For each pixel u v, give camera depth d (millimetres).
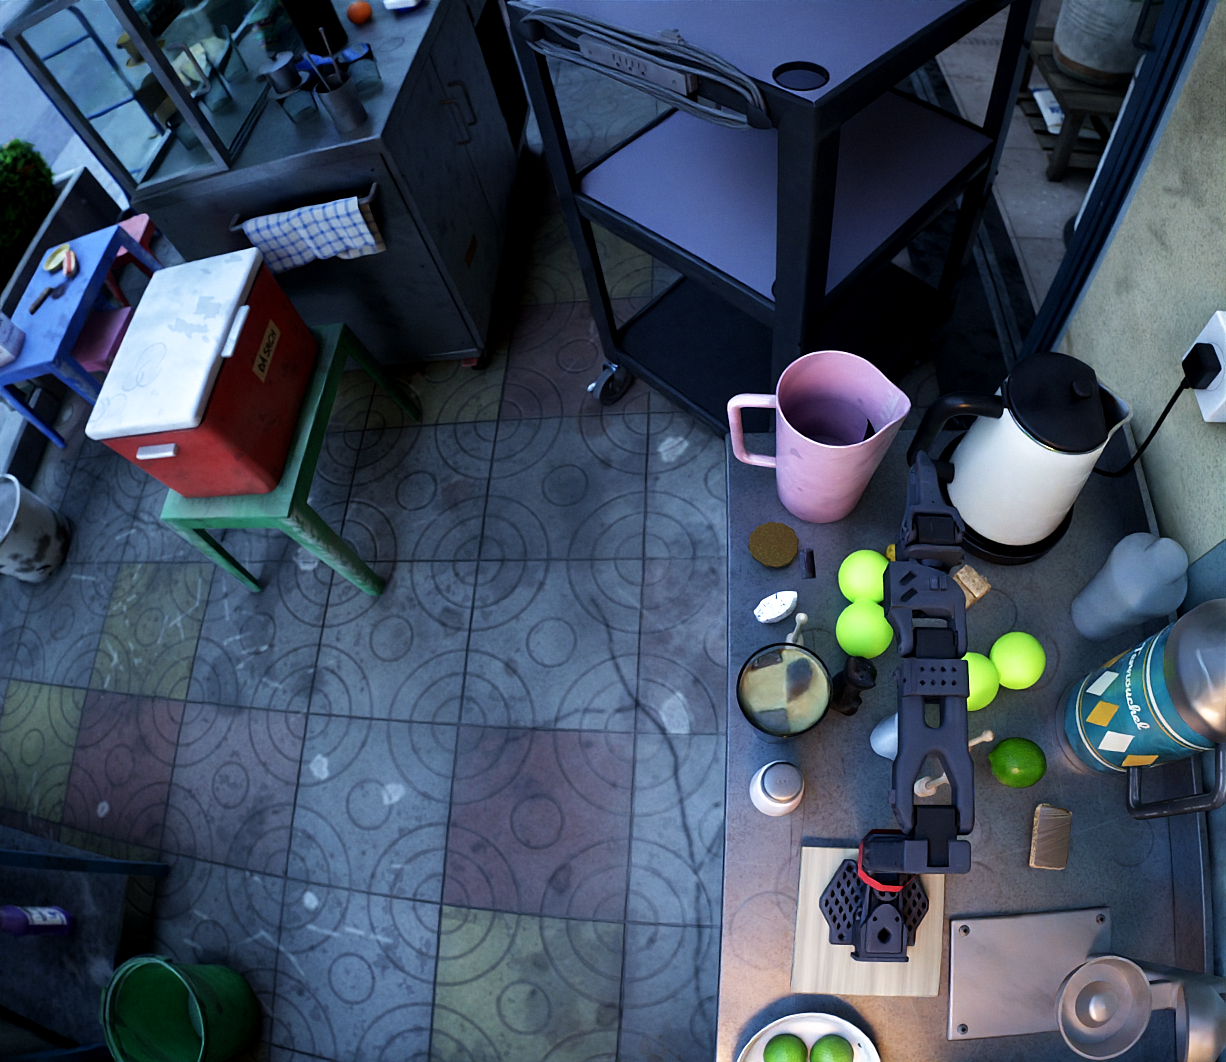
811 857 698
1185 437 689
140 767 1693
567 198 1277
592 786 1499
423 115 1380
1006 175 1989
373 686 1674
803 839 721
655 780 1482
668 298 1735
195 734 1704
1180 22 762
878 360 1564
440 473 1879
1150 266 723
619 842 1443
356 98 1178
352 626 1747
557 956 1367
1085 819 667
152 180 1285
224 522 1453
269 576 1850
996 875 665
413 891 1466
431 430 1940
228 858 1558
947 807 479
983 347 1752
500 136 1892
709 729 1505
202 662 1784
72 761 1736
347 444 1977
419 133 1367
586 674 1599
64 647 1895
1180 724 488
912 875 656
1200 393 615
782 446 756
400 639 1710
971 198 1334
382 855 1509
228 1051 1263
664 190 1233
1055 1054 576
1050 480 656
